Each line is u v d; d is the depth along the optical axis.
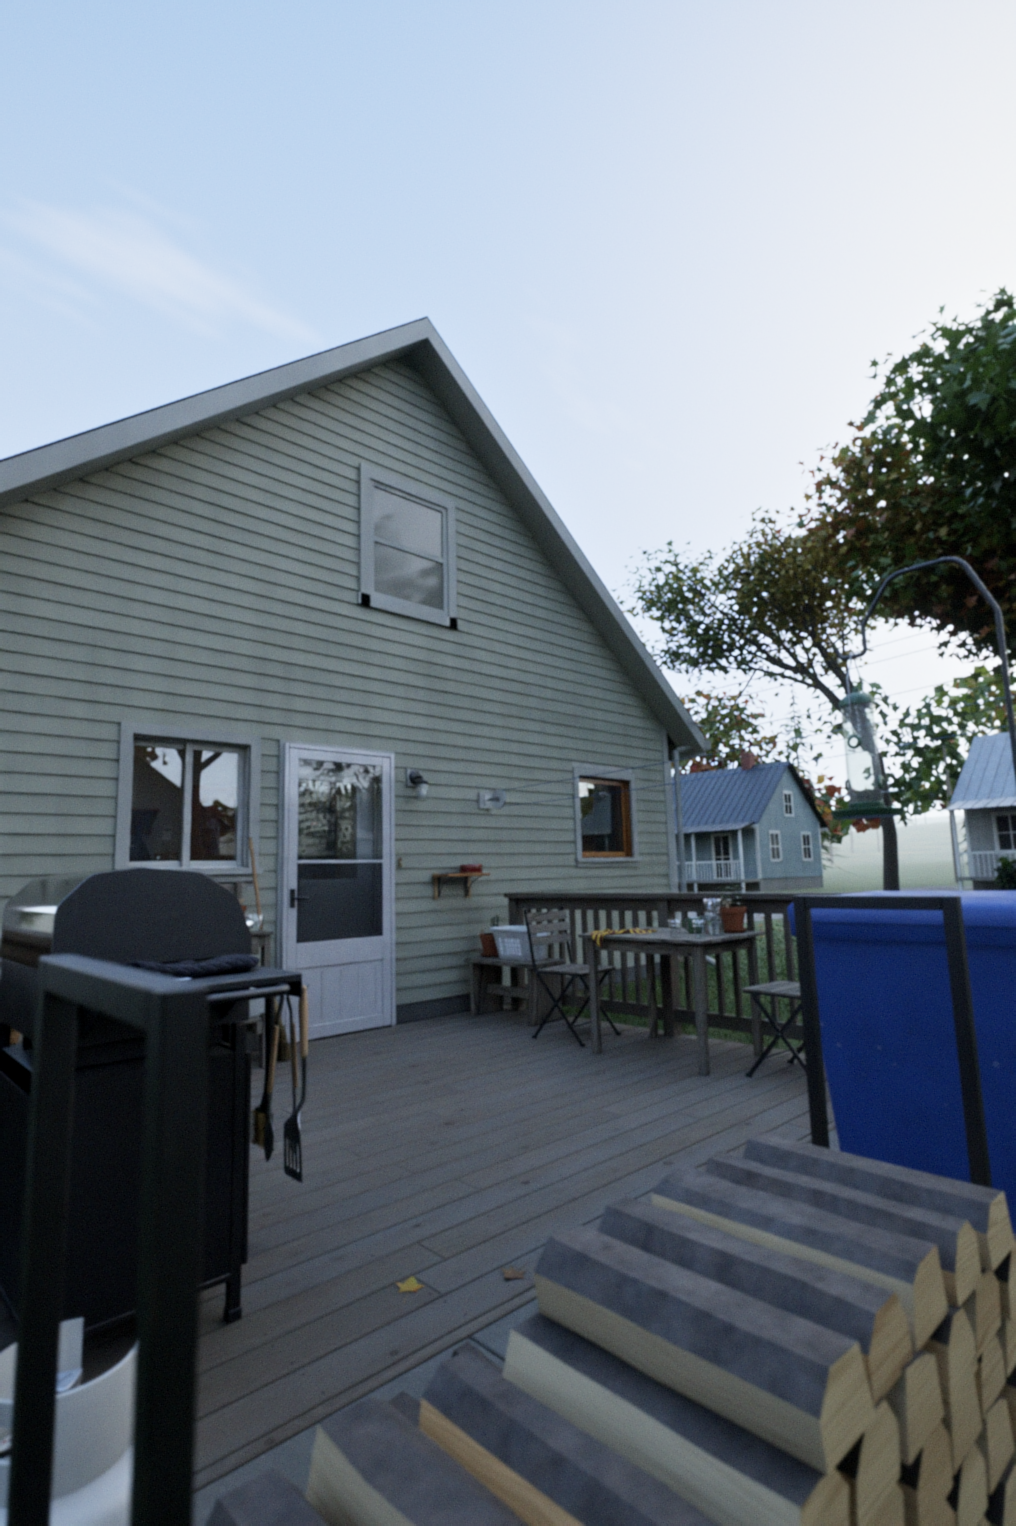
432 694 6.343
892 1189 1.159
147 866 4.741
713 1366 0.788
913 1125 1.991
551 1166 2.866
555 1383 0.880
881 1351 0.816
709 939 4.156
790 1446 0.730
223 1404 1.610
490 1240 2.299
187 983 0.430
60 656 4.449
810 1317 0.851
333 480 5.917
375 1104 3.707
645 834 8.124
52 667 4.417
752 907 4.720
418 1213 2.495
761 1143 1.327
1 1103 2.045
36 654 4.364
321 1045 5.054
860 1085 2.090
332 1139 3.226
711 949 4.256
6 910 2.160
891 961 2.041
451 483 6.788
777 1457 0.729
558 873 7.123
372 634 5.992
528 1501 0.732
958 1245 0.989
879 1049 2.057
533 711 7.160
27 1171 0.591
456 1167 2.880
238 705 5.170
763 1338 0.781
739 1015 4.731
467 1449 0.796
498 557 7.075
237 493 5.345
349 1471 0.734
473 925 6.350
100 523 4.698
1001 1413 1.040
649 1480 0.703
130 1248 1.772
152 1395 0.379
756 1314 0.825
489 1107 3.611
